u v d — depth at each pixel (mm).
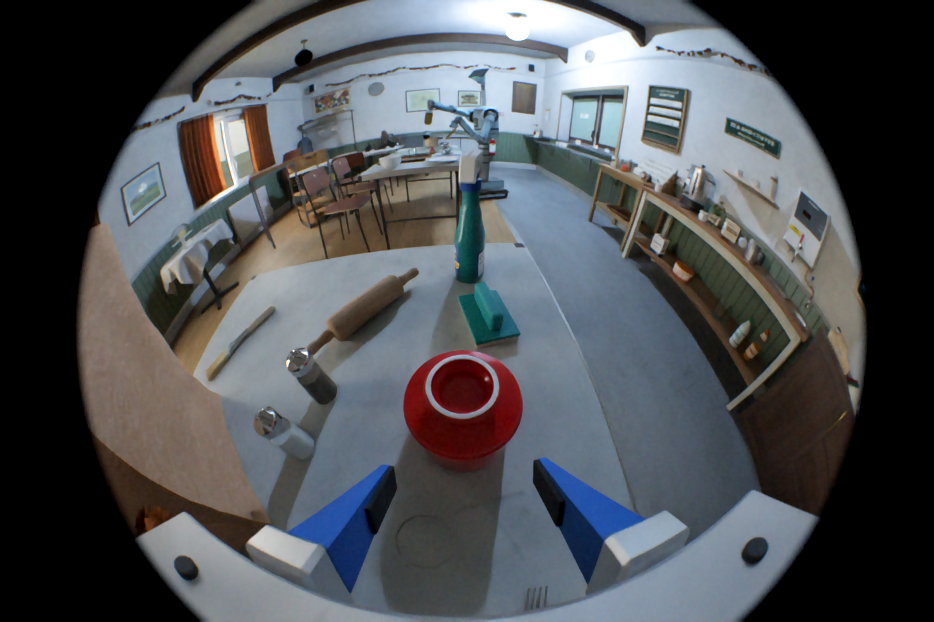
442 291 421
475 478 221
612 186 2556
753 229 821
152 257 785
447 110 2060
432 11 1074
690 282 1432
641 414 990
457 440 166
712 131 805
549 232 2296
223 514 95
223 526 99
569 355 330
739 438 765
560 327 366
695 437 852
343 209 1633
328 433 244
